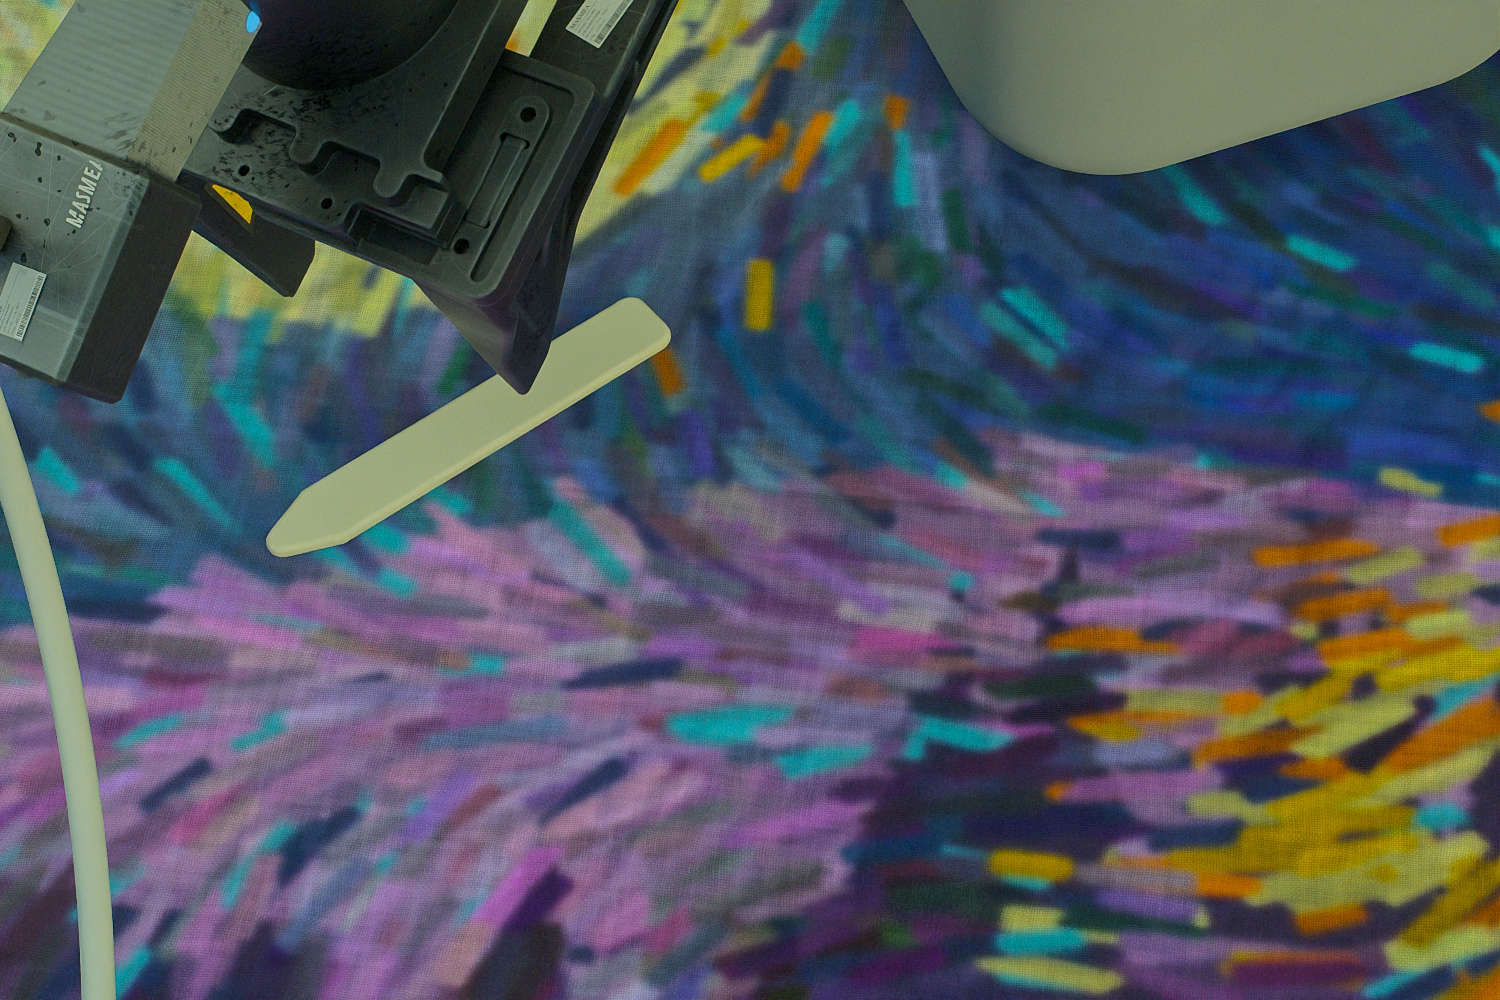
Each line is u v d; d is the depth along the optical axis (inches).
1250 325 32.68
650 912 28.88
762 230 33.44
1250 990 28.40
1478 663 30.34
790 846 29.25
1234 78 32.01
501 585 30.91
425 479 31.43
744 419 32.04
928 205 33.62
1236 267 33.12
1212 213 33.54
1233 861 29.14
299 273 29.90
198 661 30.44
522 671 30.35
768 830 29.35
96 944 22.31
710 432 31.95
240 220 28.74
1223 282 33.01
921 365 32.41
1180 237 33.35
